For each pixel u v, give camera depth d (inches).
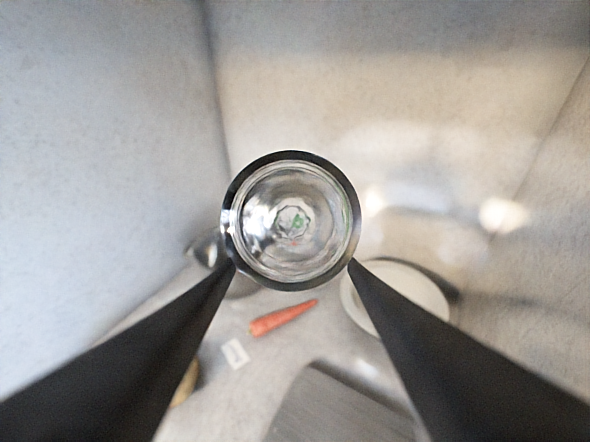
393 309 3.72
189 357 3.43
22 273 13.33
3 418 2.01
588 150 9.08
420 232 19.07
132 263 18.87
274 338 17.90
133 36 14.94
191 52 18.49
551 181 11.09
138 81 15.87
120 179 16.51
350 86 16.33
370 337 16.22
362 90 16.11
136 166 17.21
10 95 11.27
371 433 12.70
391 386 15.15
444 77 13.79
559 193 10.18
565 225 9.16
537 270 10.13
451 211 17.20
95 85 13.97
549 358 7.92
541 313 9.03
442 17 12.63
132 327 3.29
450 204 17.00
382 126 16.61
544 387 2.29
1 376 13.65
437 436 2.38
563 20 10.80
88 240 15.79
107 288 17.68
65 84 12.84
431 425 2.48
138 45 15.31
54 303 15.03
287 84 18.28
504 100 13.07
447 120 14.72
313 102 18.03
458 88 13.74
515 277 11.79
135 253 18.87
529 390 2.26
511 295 11.65
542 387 2.29
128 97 15.61
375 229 20.86
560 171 10.59
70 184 14.19
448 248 18.63
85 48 13.15
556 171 10.91
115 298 18.41
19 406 2.12
